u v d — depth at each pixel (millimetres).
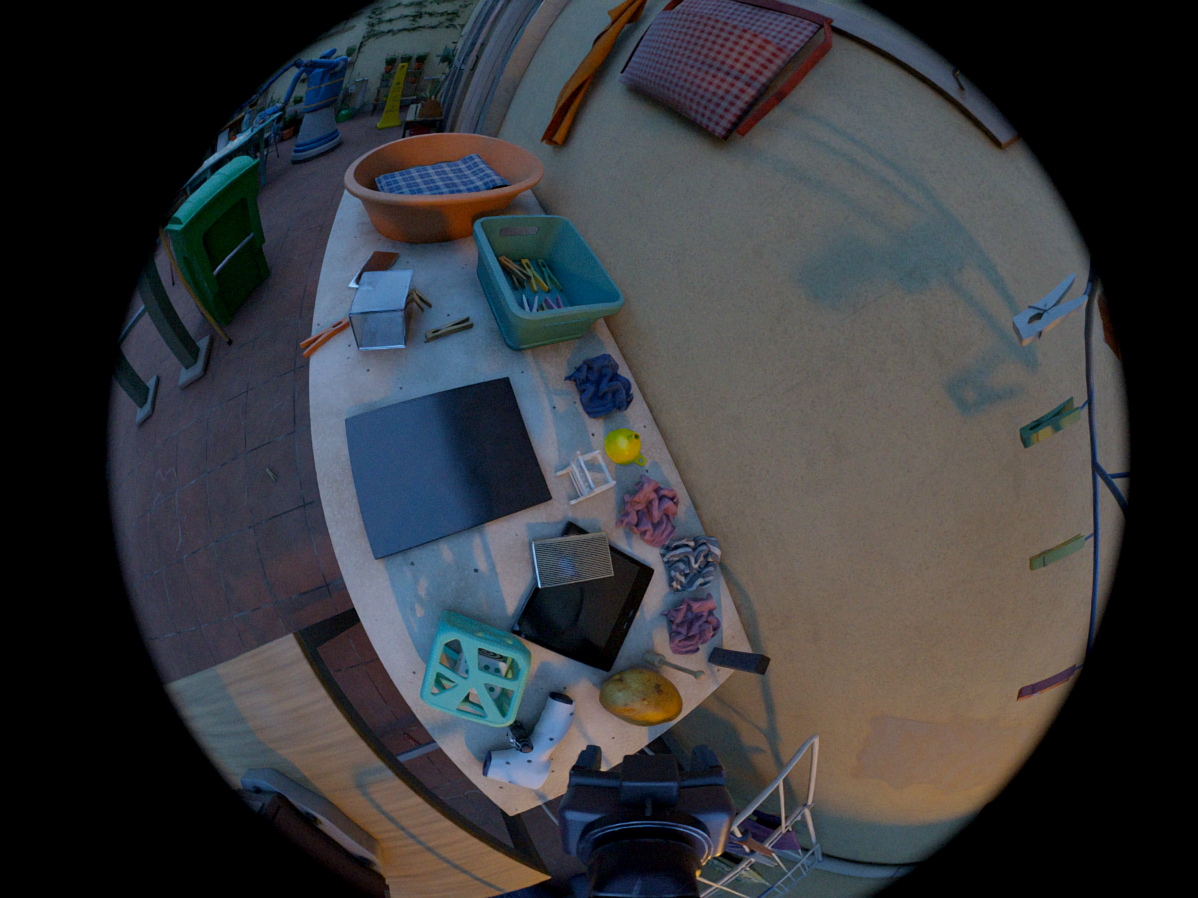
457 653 269
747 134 212
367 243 349
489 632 264
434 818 133
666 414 497
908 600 228
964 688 125
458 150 412
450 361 379
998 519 130
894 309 192
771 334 317
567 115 372
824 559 329
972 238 88
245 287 581
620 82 257
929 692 176
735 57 114
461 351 390
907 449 220
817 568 339
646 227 397
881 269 186
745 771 576
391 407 315
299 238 839
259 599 486
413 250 393
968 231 88
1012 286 70
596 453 374
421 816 125
